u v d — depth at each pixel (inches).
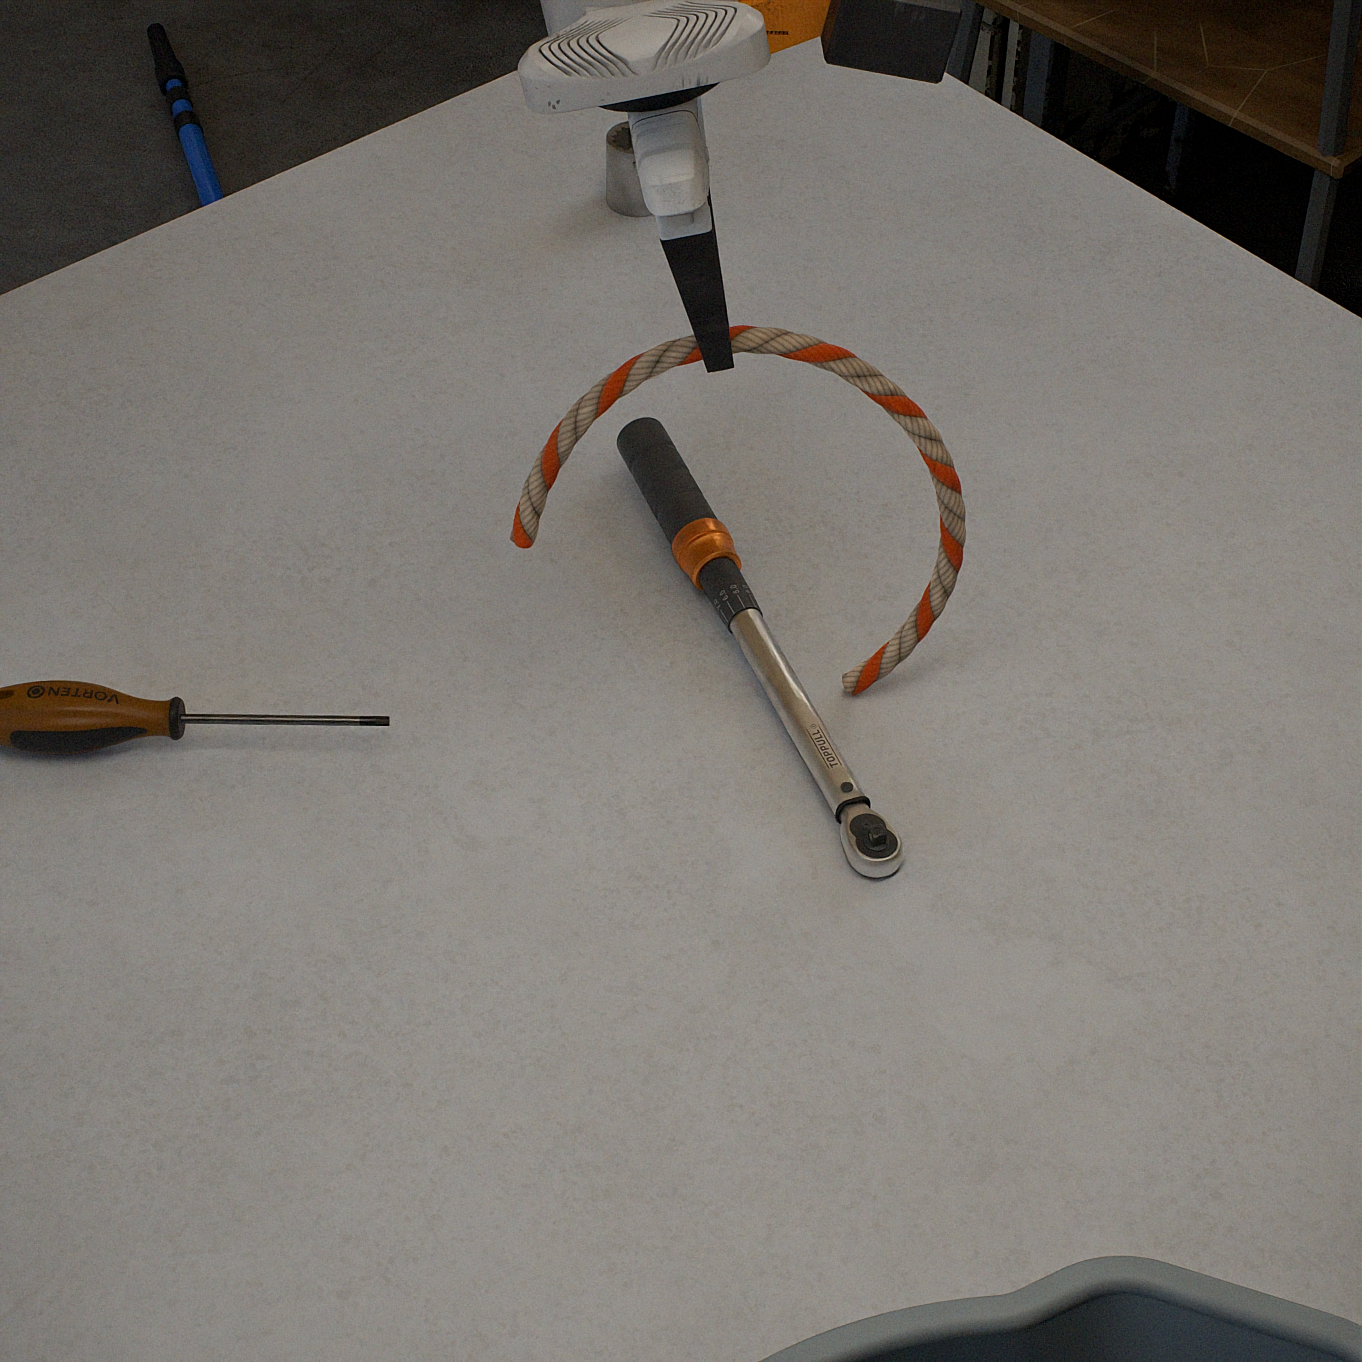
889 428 59.90
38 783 52.19
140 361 61.06
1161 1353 32.84
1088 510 58.14
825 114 68.27
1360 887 50.95
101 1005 48.53
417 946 49.58
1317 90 98.11
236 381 60.63
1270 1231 45.66
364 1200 45.78
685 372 61.12
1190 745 53.40
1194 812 52.18
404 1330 44.07
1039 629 55.59
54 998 48.62
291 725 53.36
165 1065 47.64
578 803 52.07
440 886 50.58
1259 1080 47.82
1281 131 96.27
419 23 133.70
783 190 66.00
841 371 48.68
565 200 65.56
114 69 130.45
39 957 49.25
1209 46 99.99
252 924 49.87
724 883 50.75
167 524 57.33
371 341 61.69
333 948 49.51
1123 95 124.62
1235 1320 32.28
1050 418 60.23
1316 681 54.69
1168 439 59.80
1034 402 60.60
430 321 62.23
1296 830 51.91
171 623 55.27
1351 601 56.32
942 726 53.64
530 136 67.39
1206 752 53.28
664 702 53.97
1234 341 62.23
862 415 60.19
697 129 44.45
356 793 52.15
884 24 43.62
